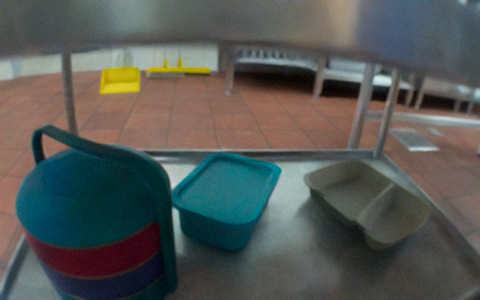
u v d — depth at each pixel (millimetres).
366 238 422
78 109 1377
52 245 207
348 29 84
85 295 242
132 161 239
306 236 447
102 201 244
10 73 1992
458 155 1239
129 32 75
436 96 2624
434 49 91
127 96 1600
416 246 416
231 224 371
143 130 1199
